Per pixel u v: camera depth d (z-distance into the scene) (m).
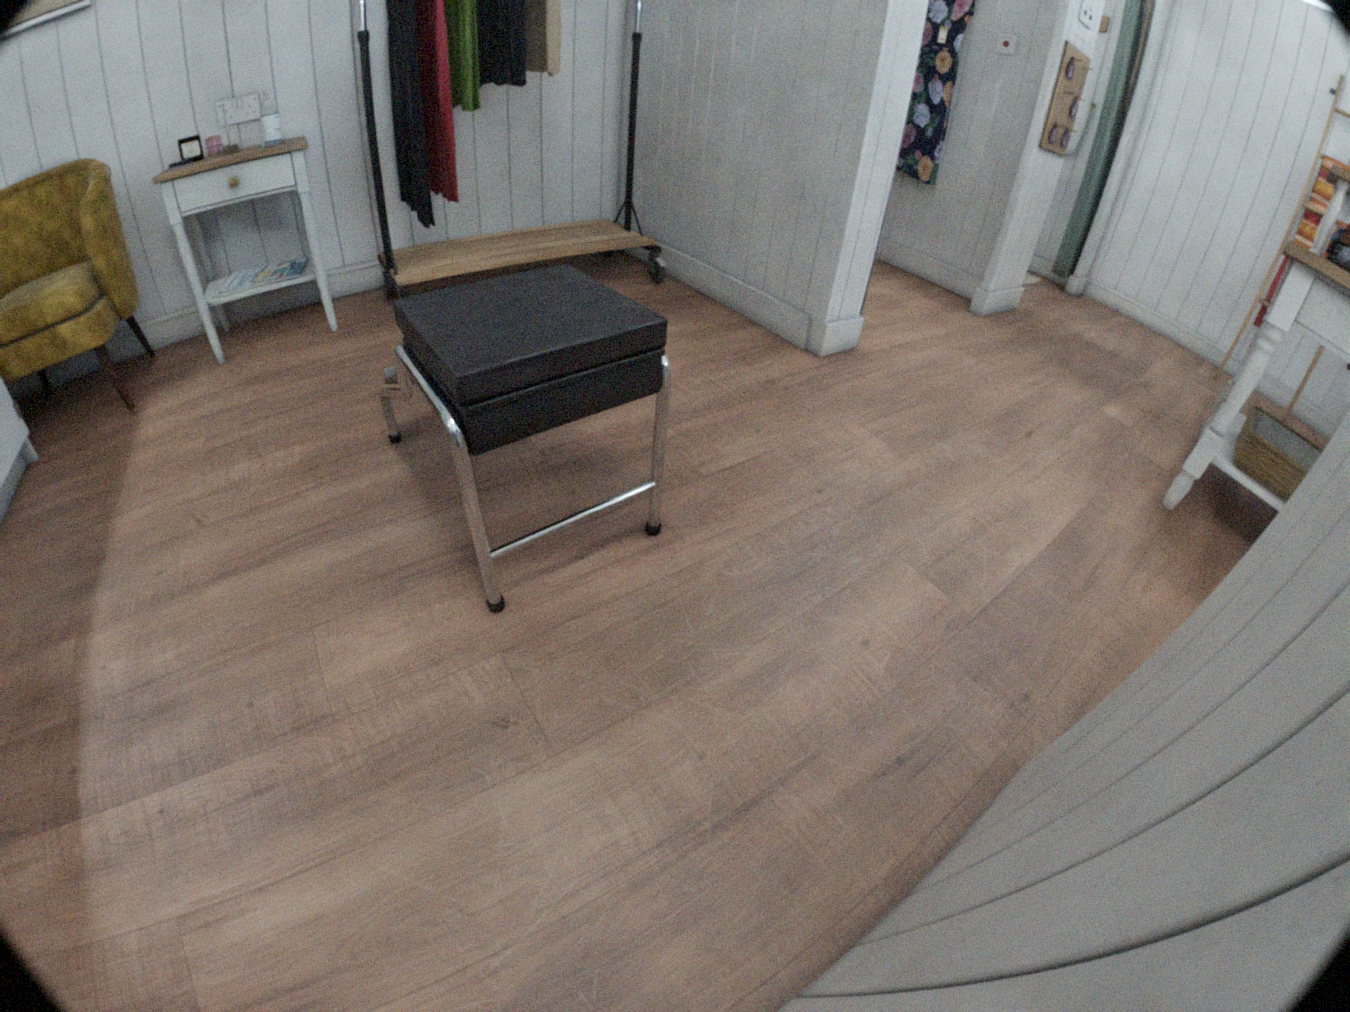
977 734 0.739
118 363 1.436
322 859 0.532
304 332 1.616
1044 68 1.650
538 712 0.735
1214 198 2.030
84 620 0.707
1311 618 0.181
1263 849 0.105
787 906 0.554
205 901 0.449
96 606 0.735
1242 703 0.201
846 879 0.580
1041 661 0.845
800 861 0.598
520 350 0.645
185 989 0.358
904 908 0.503
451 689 0.747
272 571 0.868
